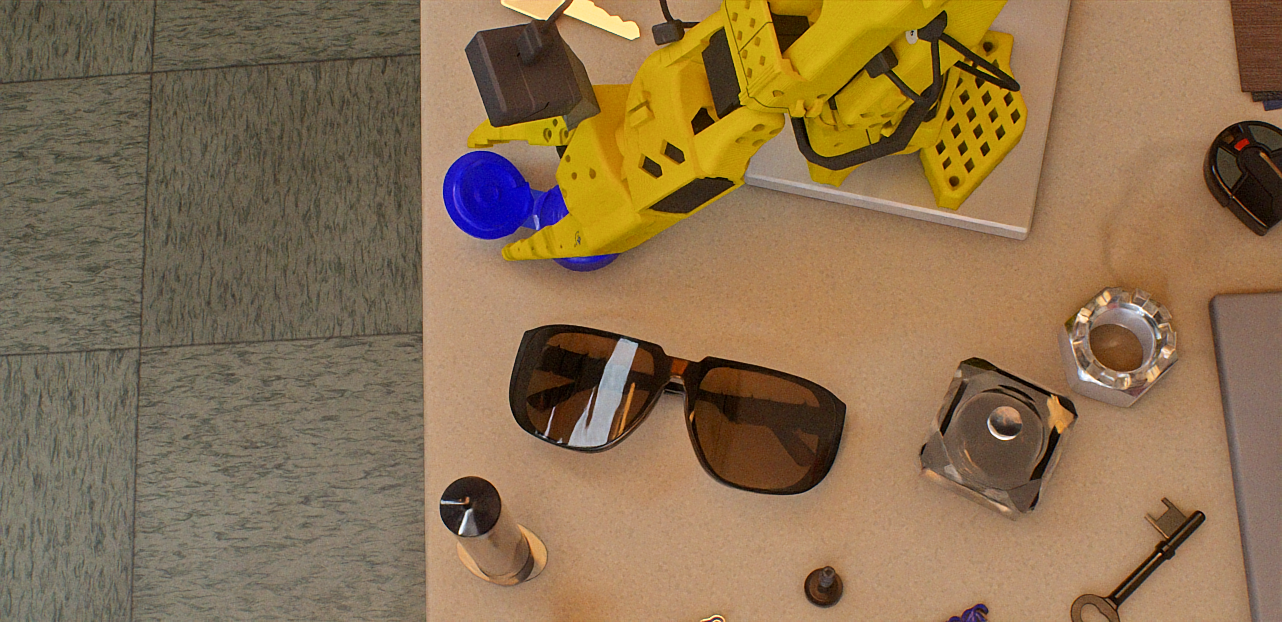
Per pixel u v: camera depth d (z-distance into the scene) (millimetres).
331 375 1776
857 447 810
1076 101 854
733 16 702
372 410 1763
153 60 1891
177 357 1791
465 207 814
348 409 1765
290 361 1783
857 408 816
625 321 834
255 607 1712
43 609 1722
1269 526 778
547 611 796
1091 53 861
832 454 791
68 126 1873
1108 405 810
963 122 821
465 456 819
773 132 720
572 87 705
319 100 1866
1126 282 826
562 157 768
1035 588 787
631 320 834
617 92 774
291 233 1823
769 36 680
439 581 803
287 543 1728
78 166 1859
